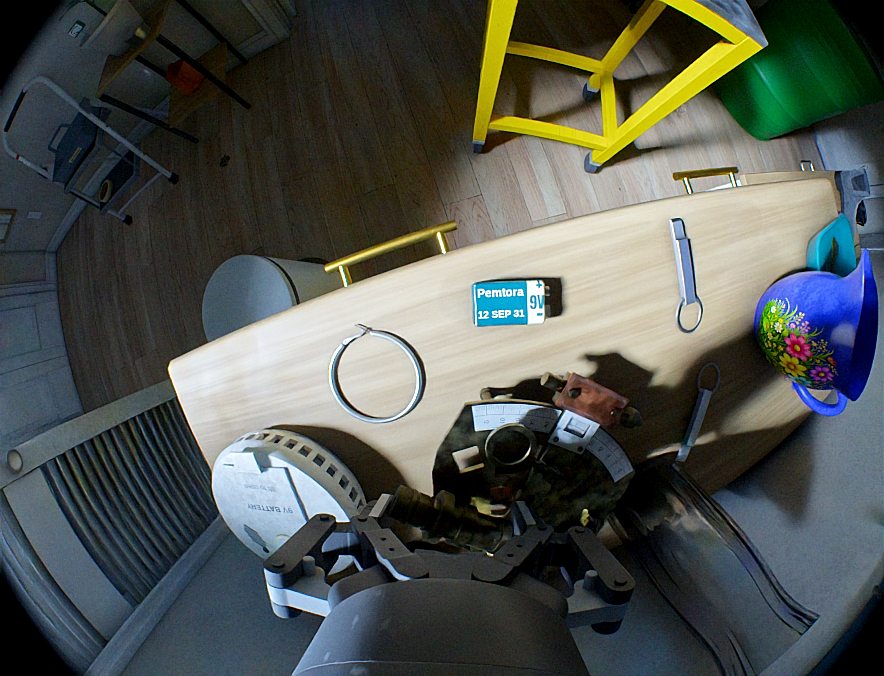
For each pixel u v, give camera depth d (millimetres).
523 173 945
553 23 842
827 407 139
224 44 661
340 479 204
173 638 153
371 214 966
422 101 908
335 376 213
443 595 55
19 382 547
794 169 886
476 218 967
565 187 950
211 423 220
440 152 936
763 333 185
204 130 899
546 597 79
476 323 190
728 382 214
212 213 955
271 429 219
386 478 224
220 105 884
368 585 84
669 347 209
